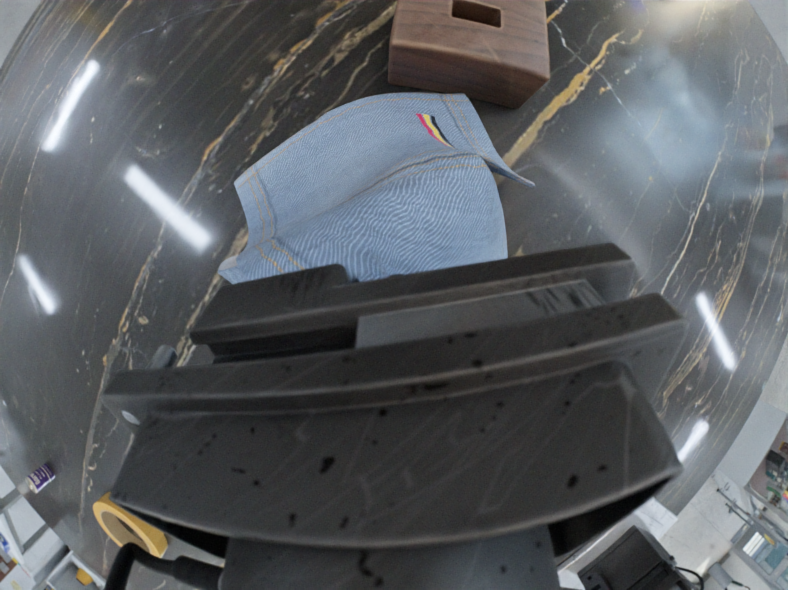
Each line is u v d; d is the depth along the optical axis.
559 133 0.186
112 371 0.201
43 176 0.171
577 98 0.182
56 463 0.218
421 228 0.117
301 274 0.064
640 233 0.197
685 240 0.199
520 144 0.187
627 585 0.179
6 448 0.218
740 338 0.218
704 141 0.186
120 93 0.167
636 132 0.186
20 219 0.175
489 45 0.130
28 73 0.144
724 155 0.188
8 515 0.323
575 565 0.241
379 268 0.100
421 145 0.150
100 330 0.196
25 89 0.148
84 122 0.168
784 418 0.649
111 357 0.199
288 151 0.181
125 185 0.180
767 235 0.202
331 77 0.177
